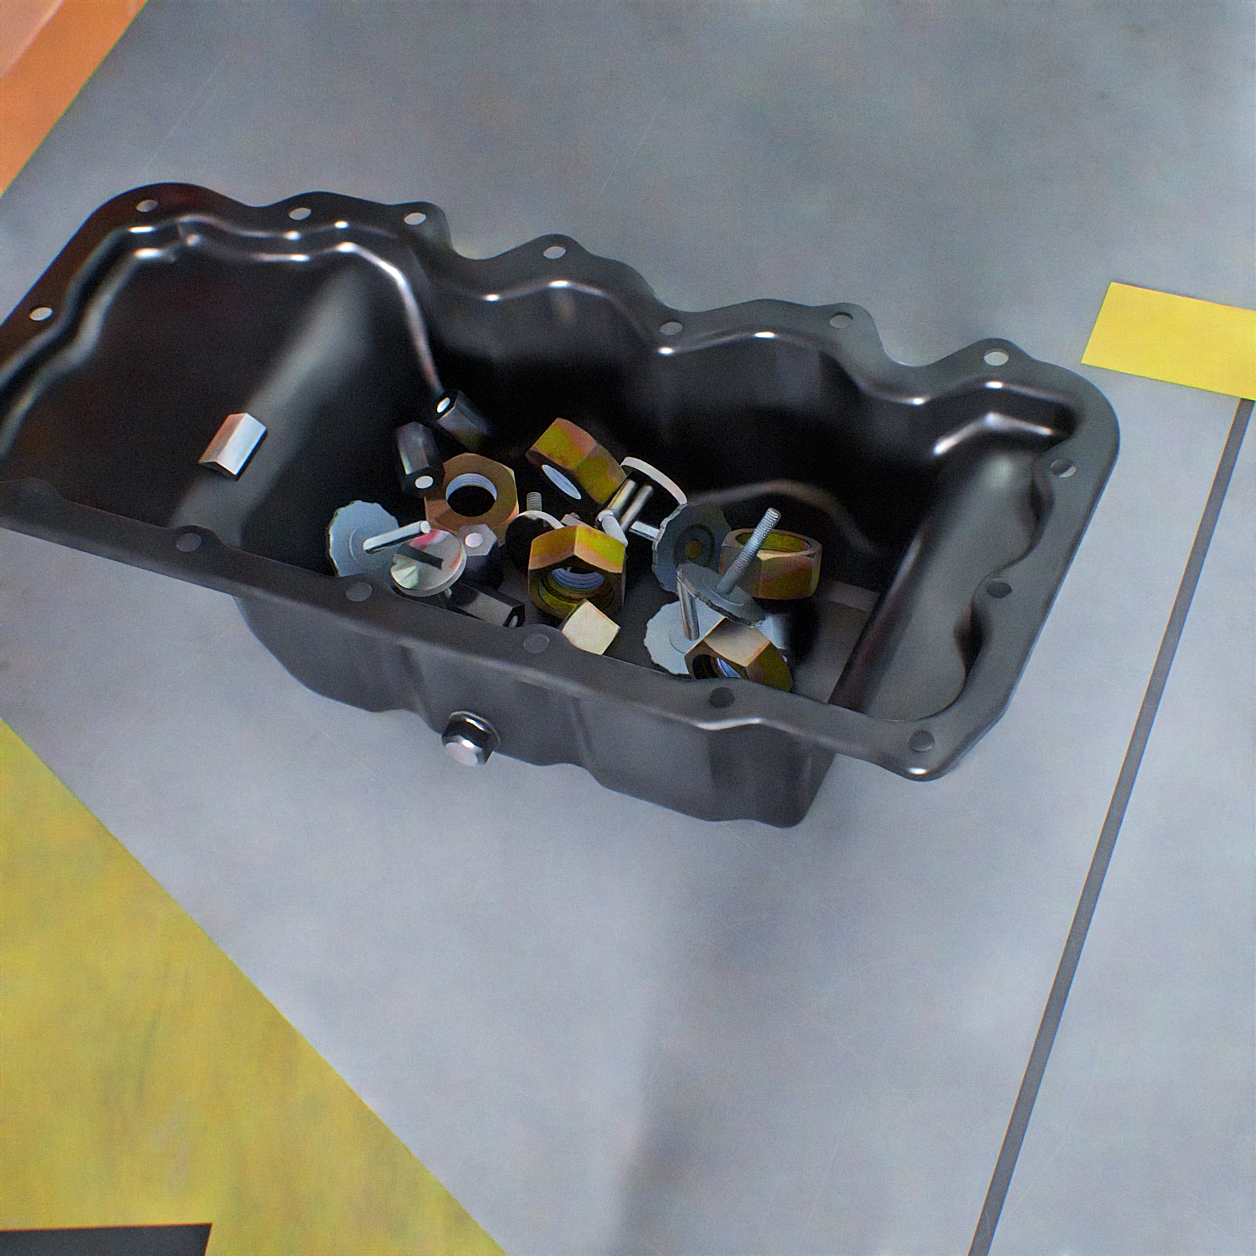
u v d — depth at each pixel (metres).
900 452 1.047
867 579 1.081
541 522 1.078
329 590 0.984
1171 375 1.151
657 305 1.067
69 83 1.146
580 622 1.030
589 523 1.111
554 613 1.074
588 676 0.949
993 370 1.029
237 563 0.996
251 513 1.054
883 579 1.081
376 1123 0.747
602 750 1.003
